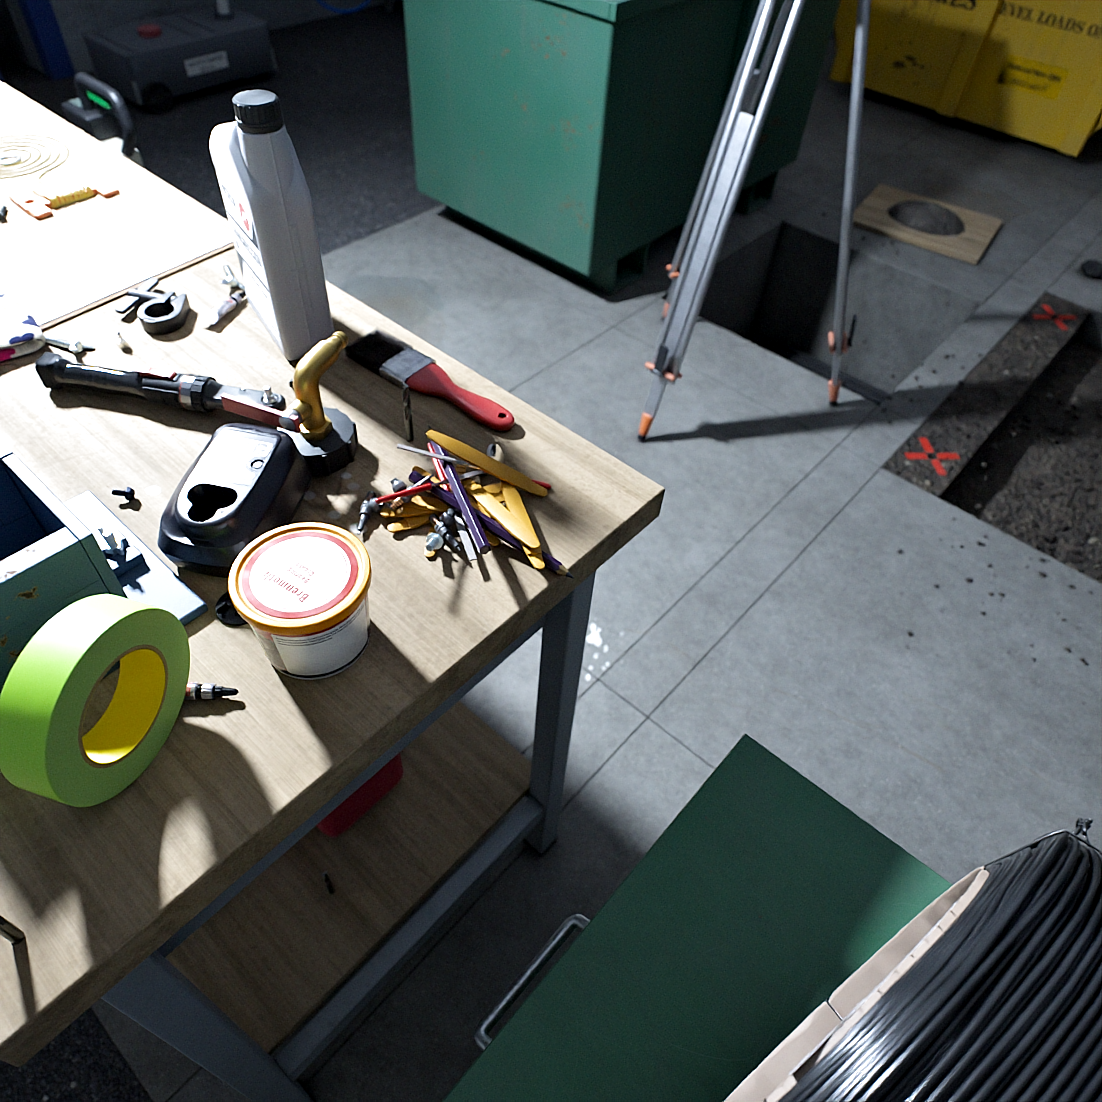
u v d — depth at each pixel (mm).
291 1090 1047
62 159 1196
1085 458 2425
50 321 918
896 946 625
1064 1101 322
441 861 1193
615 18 1968
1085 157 3674
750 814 834
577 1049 686
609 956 736
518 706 1622
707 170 2088
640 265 2744
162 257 1019
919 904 782
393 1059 1209
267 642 590
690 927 757
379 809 1240
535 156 2394
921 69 3768
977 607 1857
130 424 813
